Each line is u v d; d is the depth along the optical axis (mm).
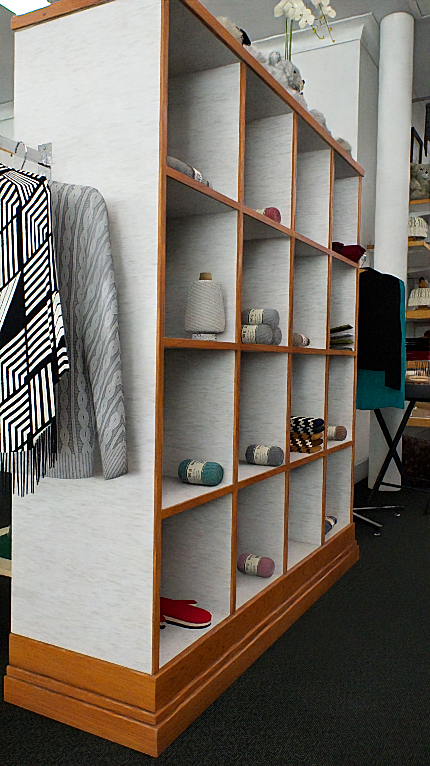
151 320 1333
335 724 1461
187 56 1603
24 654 1520
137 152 1340
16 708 1504
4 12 4092
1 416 1226
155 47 1312
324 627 1993
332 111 4251
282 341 1988
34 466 1202
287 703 1547
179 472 1649
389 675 1694
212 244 1679
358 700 1567
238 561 1994
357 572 2519
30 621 1519
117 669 1388
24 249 1196
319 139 2186
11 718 1462
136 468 1361
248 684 1635
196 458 1718
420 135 5935
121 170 1360
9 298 1213
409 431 6005
